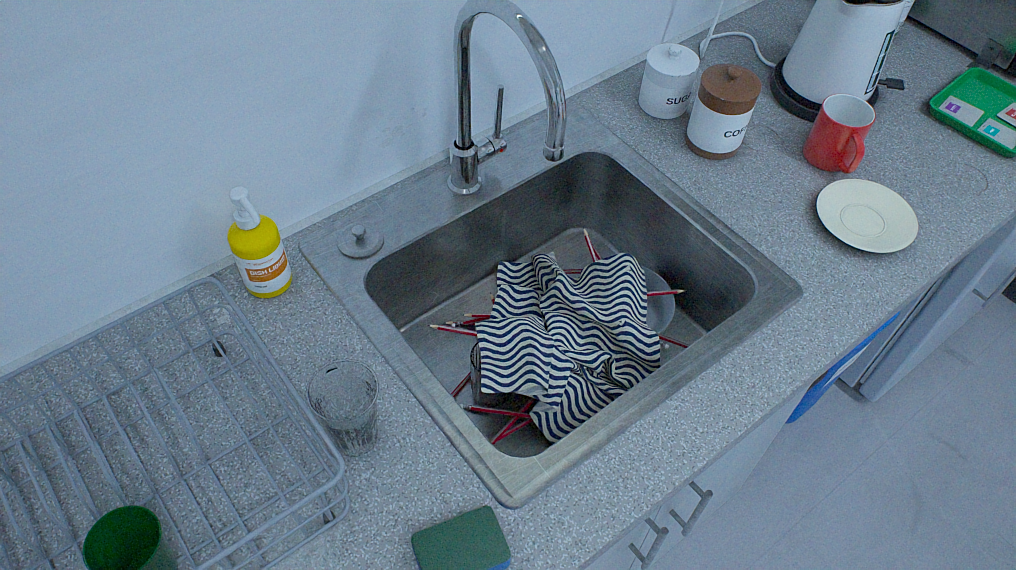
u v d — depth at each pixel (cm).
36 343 98.0
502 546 82.8
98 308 100.6
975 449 196.3
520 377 106.7
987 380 208.9
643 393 98.1
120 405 94.9
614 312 112.9
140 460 90.6
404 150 117.7
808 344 103.8
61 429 92.7
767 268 111.3
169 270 103.9
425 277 119.6
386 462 91.5
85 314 99.9
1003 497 188.7
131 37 79.9
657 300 125.8
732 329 104.6
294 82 96.6
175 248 102.1
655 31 139.0
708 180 122.1
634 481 91.2
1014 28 135.5
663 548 154.4
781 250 113.8
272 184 105.4
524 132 126.9
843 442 196.2
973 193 122.4
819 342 104.1
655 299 126.1
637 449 93.7
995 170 125.8
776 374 100.8
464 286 127.8
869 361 191.9
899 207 117.7
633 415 96.0
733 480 153.4
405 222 114.3
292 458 89.0
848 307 107.8
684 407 97.4
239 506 87.7
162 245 100.4
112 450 91.3
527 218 127.2
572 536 86.9
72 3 74.2
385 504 88.4
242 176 101.2
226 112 93.2
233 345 100.6
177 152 92.5
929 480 190.7
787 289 109.1
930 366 211.0
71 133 82.7
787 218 117.7
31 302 93.5
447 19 105.7
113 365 98.2
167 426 93.4
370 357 100.2
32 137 80.3
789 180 122.8
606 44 132.3
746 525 182.2
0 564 77.2
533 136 126.6
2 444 91.3
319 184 111.1
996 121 133.0
